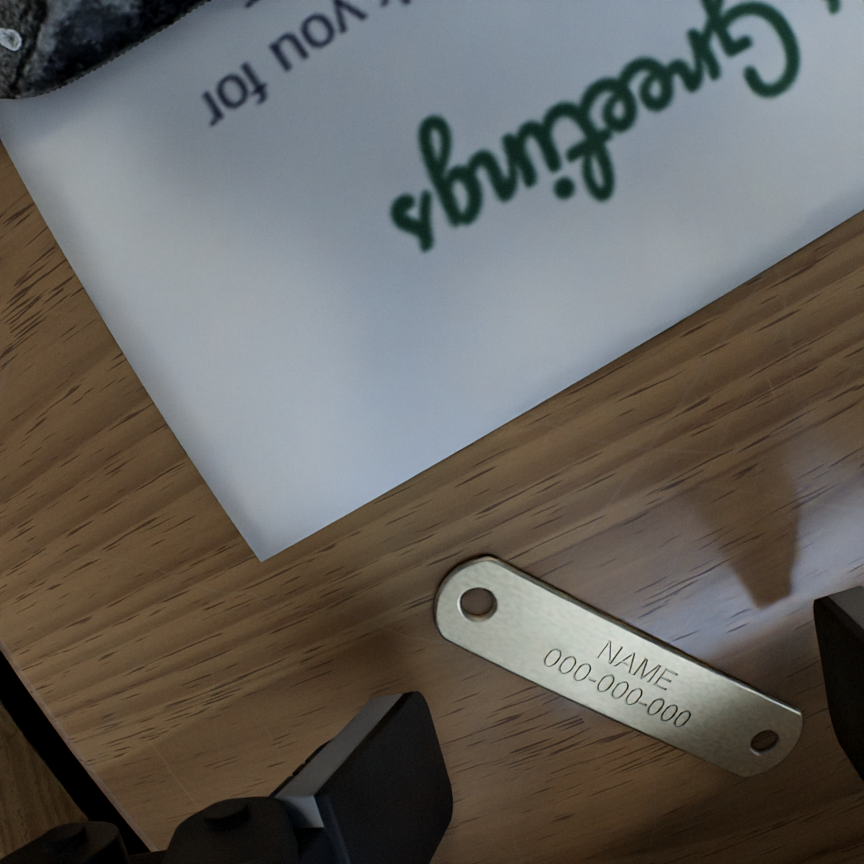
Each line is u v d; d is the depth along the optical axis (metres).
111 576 0.120
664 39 0.089
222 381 0.109
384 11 0.093
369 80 0.096
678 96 0.090
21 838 0.141
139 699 0.125
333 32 0.095
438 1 0.092
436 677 0.116
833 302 0.094
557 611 0.109
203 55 0.098
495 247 0.099
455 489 0.108
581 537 0.107
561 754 0.116
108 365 0.111
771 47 0.087
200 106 0.100
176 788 0.129
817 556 0.103
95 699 0.127
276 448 0.110
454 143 0.096
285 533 0.113
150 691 0.124
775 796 0.113
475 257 0.100
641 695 0.110
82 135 0.103
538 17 0.090
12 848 0.137
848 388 0.097
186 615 0.119
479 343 0.102
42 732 0.213
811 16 0.085
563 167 0.095
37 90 0.095
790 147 0.090
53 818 0.152
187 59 0.098
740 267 0.095
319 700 0.120
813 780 0.112
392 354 0.104
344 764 0.080
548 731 0.115
